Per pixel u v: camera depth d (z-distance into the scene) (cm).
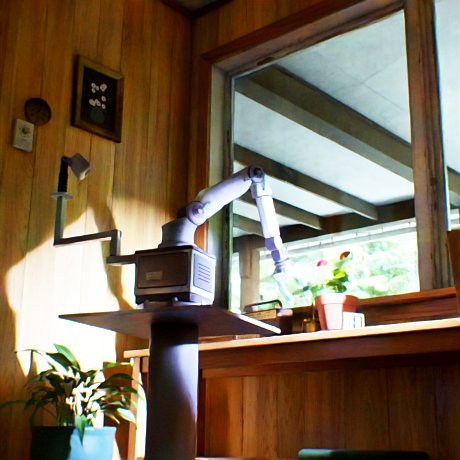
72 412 270.2
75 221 310.0
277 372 292.1
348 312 250.4
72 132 316.9
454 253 246.8
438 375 258.2
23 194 293.1
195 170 363.4
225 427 316.5
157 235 344.2
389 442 265.2
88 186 318.4
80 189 314.9
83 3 334.2
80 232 311.0
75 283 304.6
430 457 253.8
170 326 220.3
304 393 293.7
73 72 323.0
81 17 331.9
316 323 262.7
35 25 311.8
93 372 268.6
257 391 309.2
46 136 306.2
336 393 283.8
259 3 358.5
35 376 255.1
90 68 329.9
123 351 317.3
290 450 292.1
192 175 364.1
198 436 310.8
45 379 256.3
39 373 275.5
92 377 277.9
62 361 264.7
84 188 316.6
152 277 224.5
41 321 289.3
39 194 298.7
